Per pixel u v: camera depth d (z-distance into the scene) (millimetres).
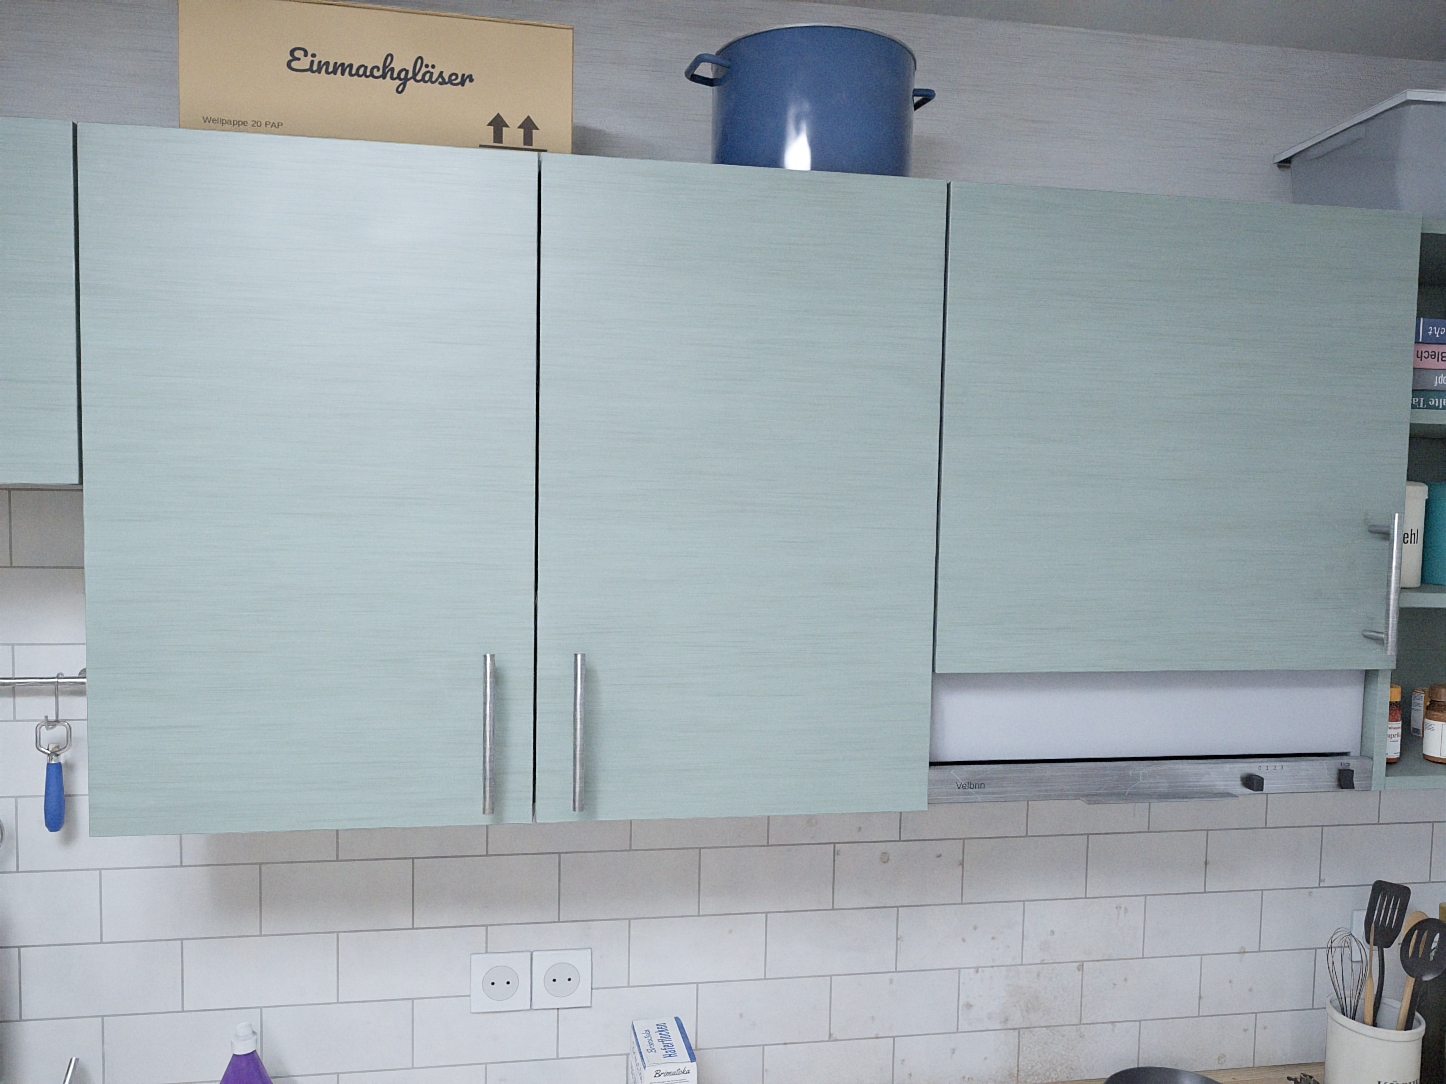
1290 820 1669
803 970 1557
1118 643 1244
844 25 1186
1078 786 1277
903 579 1197
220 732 1091
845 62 1191
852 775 1202
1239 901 1664
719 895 1530
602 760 1156
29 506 1354
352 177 1078
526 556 1129
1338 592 1285
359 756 1115
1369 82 1620
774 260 1151
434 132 1128
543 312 1116
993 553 1212
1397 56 1620
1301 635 1281
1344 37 1556
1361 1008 1603
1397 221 1267
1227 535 1257
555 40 1146
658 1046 1357
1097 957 1631
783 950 1550
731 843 1528
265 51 1091
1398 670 1660
